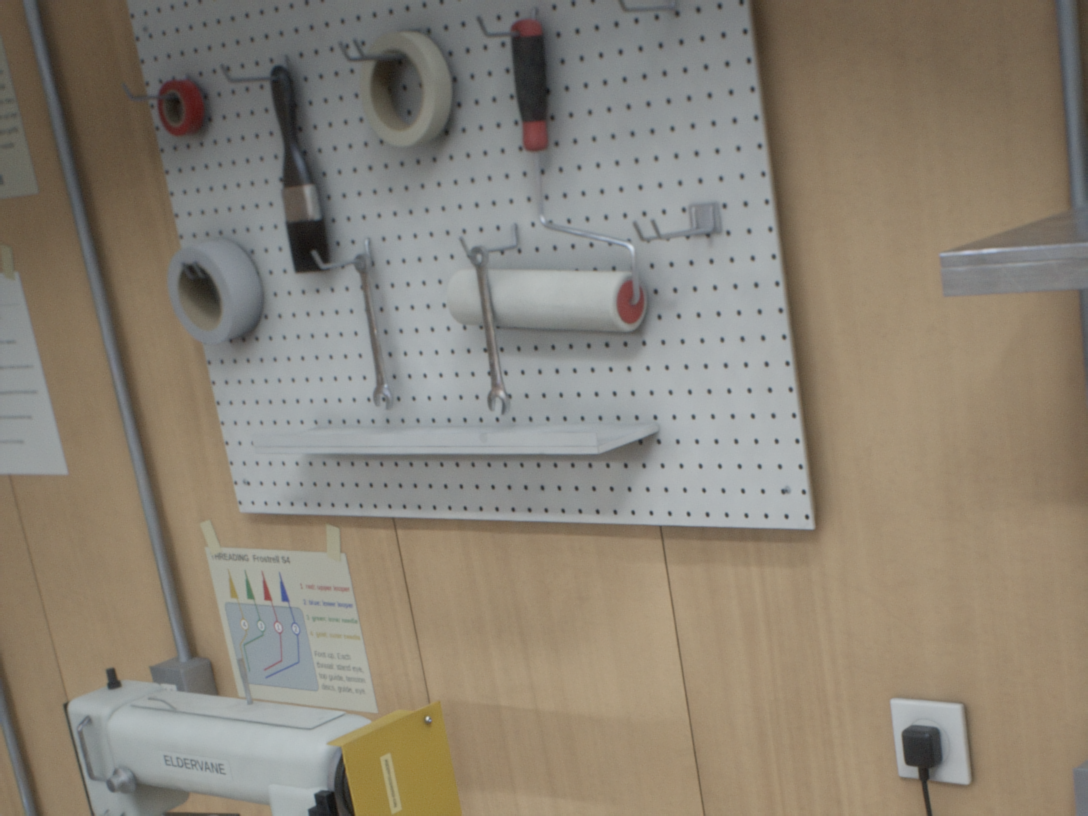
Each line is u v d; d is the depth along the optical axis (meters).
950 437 1.974
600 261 2.142
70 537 2.987
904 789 2.164
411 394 2.393
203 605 2.839
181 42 2.430
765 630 2.208
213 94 2.427
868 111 1.906
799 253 2.010
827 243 1.985
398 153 2.270
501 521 2.407
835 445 2.064
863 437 2.039
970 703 2.070
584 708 2.429
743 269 2.030
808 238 1.997
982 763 2.087
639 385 2.168
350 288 2.395
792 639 2.189
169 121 2.448
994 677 2.040
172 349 2.683
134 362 2.744
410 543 2.522
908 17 1.846
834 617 2.142
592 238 2.098
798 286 2.024
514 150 2.163
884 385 2.001
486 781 2.589
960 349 1.933
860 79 1.899
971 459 1.968
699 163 2.018
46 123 2.684
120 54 2.543
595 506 2.269
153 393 2.742
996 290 1.602
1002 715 2.050
